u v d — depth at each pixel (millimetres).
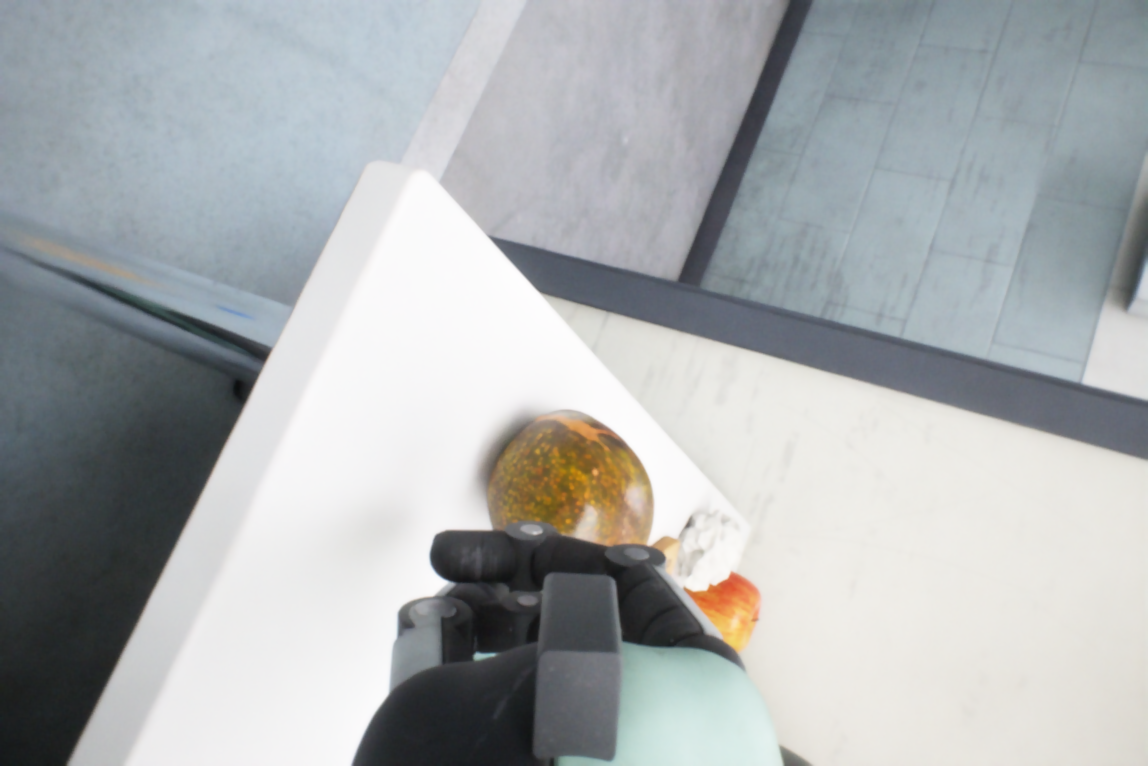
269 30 1057
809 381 994
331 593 307
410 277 297
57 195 884
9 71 811
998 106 2401
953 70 2487
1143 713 778
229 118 1042
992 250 2270
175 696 253
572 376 434
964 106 2437
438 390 331
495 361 363
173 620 257
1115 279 2137
